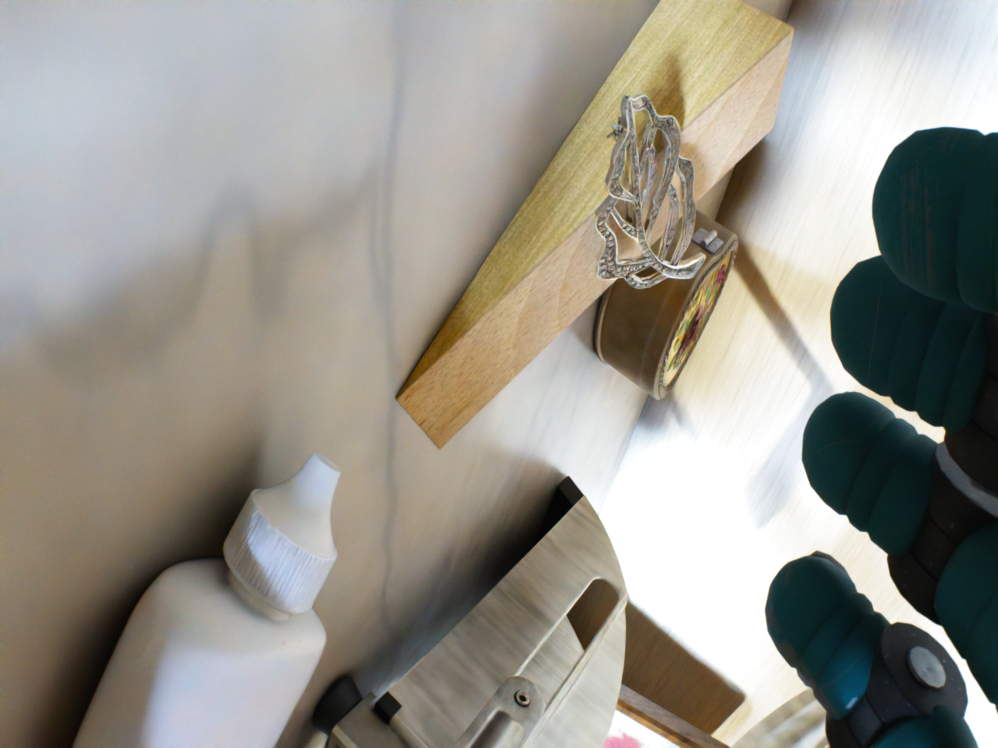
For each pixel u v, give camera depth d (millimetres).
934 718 66
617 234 184
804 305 389
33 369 75
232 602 113
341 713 204
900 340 62
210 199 89
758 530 458
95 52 65
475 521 260
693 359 448
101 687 102
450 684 227
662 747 499
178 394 100
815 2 328
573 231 166
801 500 431
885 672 71
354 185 114
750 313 413
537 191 172
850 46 325
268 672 114
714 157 194
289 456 134
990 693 59
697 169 191
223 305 100
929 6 293
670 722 484
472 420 210
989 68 285
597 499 487
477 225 157
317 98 97
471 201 150
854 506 77
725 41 176
